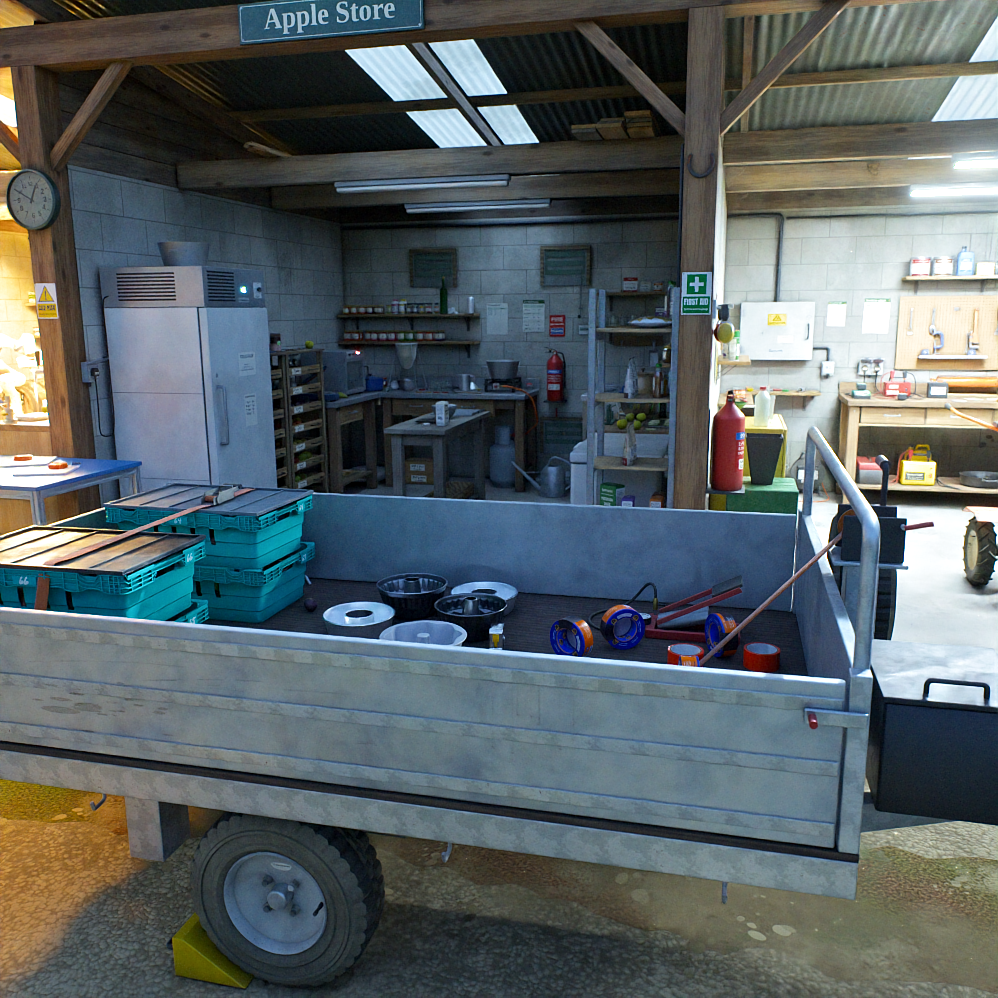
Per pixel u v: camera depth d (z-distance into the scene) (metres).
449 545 3.441
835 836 1.828
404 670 1.928
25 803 3.105
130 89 5.802
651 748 1.824
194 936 2.288
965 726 1.929
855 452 7.540
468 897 2.591
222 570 3.057
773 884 1.819
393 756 1.982
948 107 6.411
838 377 8.072
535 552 3.361
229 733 2.077
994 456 7.885
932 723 1.945
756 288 8.095
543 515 3.326
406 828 2.007
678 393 4.476
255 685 2.034
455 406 6.720
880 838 2.864
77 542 2.634
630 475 5.086
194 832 2.925
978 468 7.936
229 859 2.183
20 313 9.735
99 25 4.851
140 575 2.382
